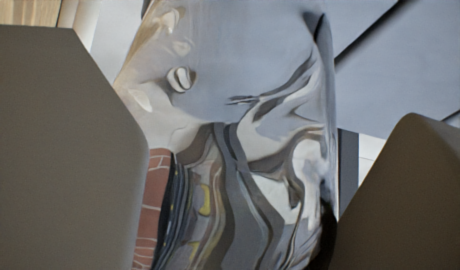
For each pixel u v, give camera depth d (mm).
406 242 59
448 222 53
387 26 301
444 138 58
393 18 294
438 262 52
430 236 55
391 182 67
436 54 318
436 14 283
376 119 407
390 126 415
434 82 349
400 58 328
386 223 65
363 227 71
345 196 1546
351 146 1609
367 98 379
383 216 66
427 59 325
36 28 51
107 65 1528
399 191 64
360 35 324
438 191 56
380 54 326
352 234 73
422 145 62
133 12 1286
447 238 52
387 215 65
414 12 284
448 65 328
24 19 512
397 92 366
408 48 317
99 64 1526
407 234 60
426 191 58
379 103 383
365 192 73
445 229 53
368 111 396
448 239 52
